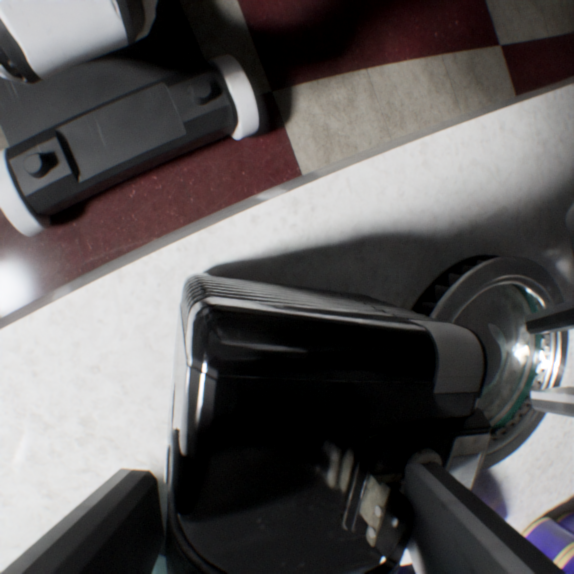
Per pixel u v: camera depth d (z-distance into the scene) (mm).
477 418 108
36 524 163
